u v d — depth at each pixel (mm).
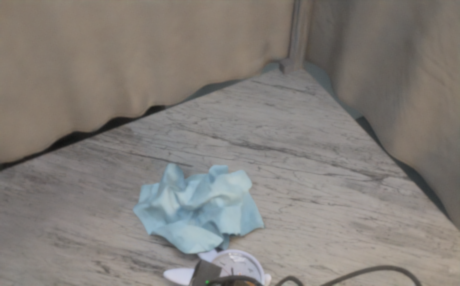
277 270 1004
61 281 981
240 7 1176
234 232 1008
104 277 988
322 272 1002
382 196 1117
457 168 1034
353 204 1103
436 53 954
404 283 990
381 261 1019
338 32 1238
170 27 1115
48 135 1175
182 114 1260
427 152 1104
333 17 1238
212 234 1001
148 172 1148
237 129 1232
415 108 1063
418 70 1008
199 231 997
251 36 1249
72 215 1075
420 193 1124
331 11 1234
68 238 1040
